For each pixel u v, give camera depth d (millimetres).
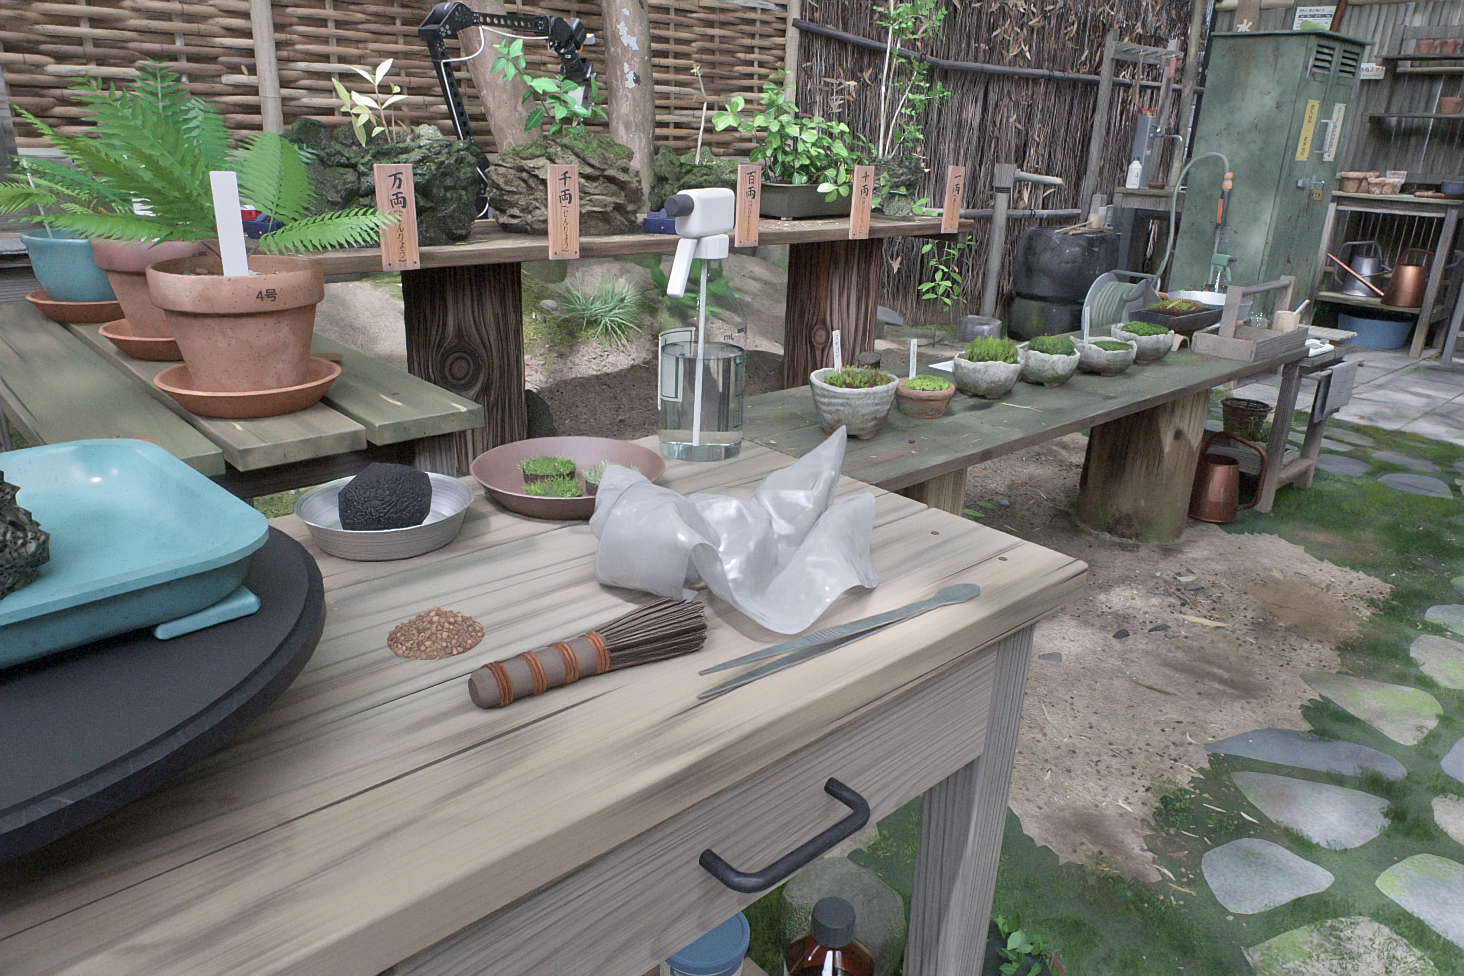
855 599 595
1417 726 1859
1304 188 4179
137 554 431
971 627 577
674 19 4431
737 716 473
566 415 3480
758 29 4763
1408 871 1484
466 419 803
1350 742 1803
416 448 813
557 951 441
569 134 2741
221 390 750
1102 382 2193
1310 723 1859
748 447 865
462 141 2536
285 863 370
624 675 504
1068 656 2065
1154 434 2552
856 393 1656
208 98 3333
